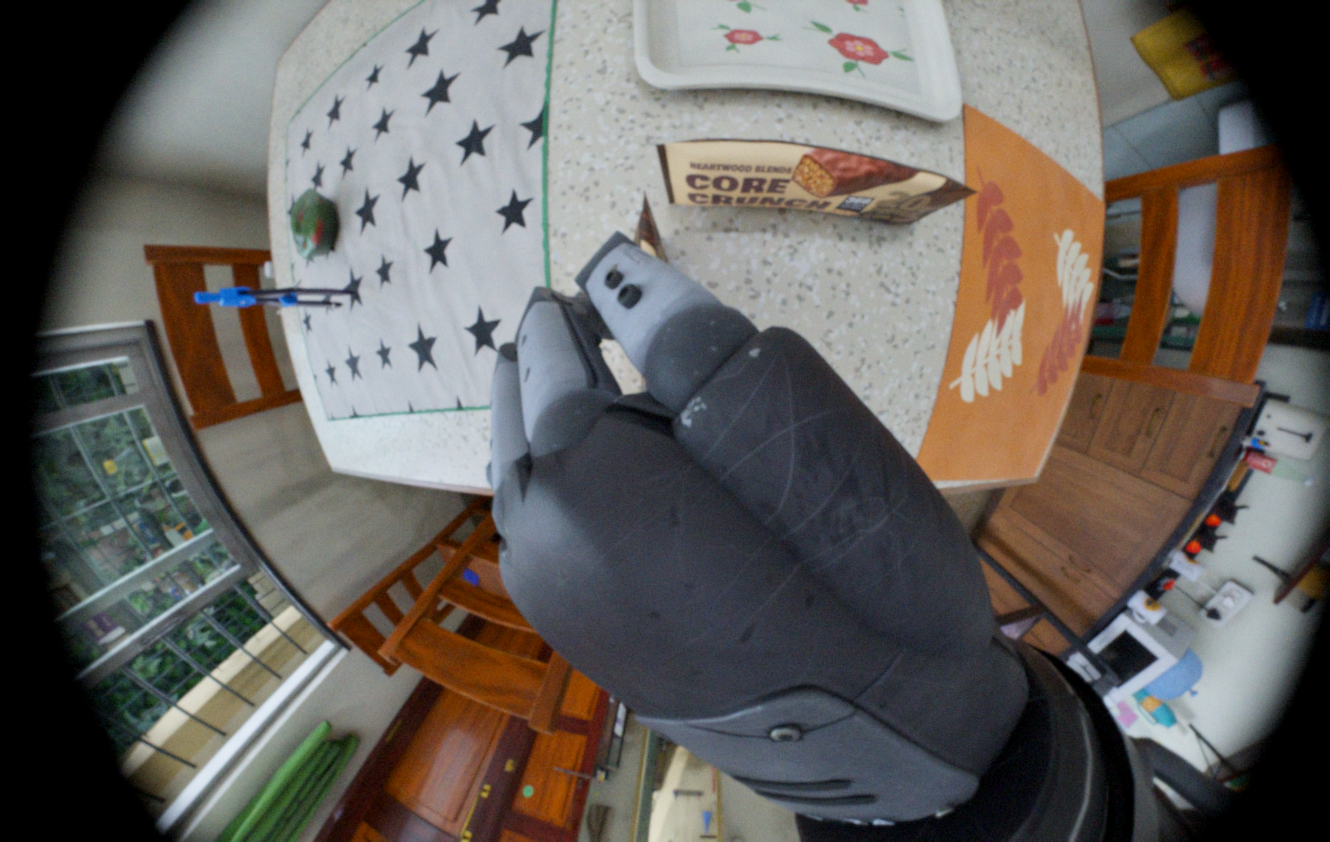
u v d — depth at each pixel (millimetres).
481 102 99
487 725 564
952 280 138
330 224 114
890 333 160
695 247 150
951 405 173
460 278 157
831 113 103
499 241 148
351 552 513
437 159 115
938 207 95
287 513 332
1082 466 531
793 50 81
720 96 105
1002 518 928
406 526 756
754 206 137
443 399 199
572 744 1065
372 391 199
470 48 74
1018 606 725
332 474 483
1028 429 173
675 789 2945
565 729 1149
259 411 221
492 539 1269
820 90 88
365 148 98
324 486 453
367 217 128
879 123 100
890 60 73
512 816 598
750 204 129
